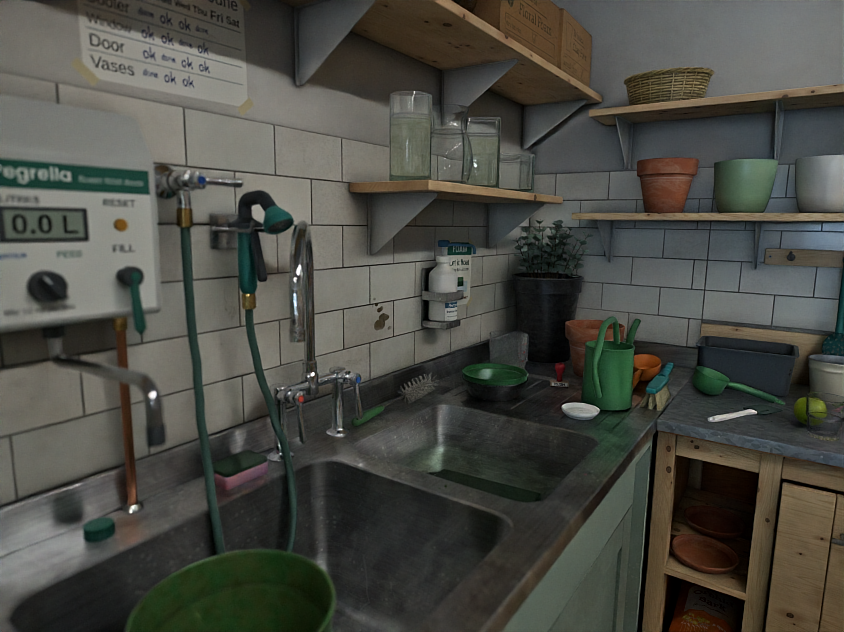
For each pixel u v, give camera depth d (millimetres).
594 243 2068
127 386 898
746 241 1795
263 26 1098
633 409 1484
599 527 1077
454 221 1740
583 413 1434
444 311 1599
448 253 1726
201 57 995
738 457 1341
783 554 1291
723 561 1485
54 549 820
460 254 1786
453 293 1599
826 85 1477
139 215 818
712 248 1852
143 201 821
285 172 1170
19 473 817
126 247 807
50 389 840
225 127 1042
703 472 1940
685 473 1863
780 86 1702
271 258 1161
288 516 1090
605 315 2078
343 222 1329
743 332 1813
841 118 1630
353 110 1331
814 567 1259
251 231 989
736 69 1760
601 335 1449
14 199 688
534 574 791
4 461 799
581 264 1940
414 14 1175
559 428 1341
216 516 935
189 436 1043
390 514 1074
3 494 802
